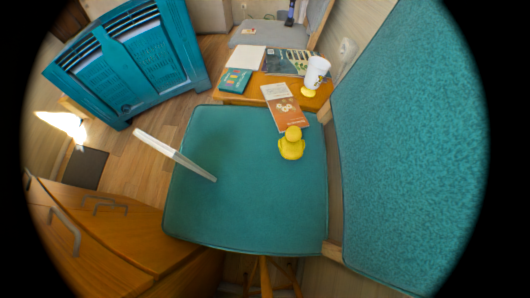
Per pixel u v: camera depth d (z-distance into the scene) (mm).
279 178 354
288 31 704
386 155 160
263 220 309
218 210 322
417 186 107
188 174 364
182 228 304
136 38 540
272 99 454
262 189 345
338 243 253
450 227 56
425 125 103
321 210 319
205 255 347
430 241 70
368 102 202
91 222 203
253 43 655
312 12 532
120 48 517
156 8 474
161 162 880
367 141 201
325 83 512
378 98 178
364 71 212
